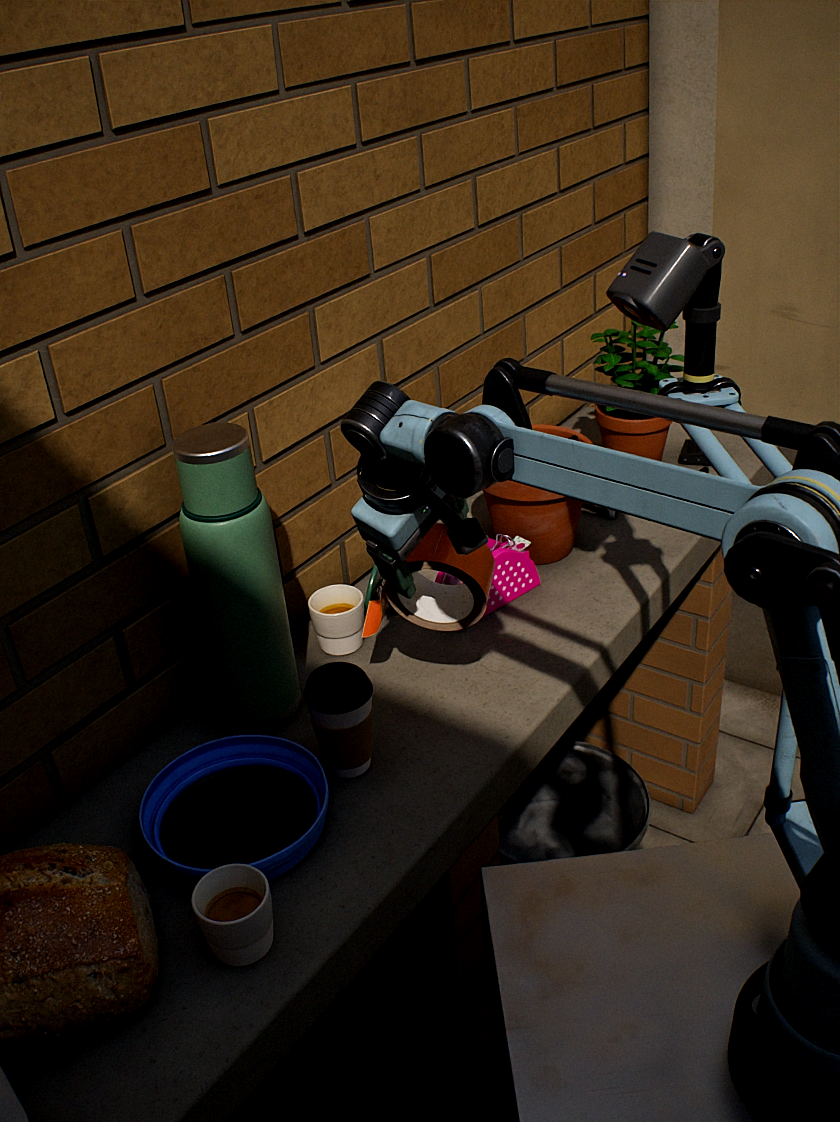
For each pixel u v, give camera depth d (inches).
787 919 34.75
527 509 49.99
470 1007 47.59
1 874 31.64
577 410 68.97
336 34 42.28
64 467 36.53
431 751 41.00
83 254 35.00
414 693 44.30
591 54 59.55
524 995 33.30
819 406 69.41
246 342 42.38
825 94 60.13
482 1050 50.26
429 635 47.92
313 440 47.51
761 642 80.85
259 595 39.78
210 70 37.38
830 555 20.95
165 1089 29.07
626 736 72.50
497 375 30.03
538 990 33.42
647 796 60.76
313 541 49.07
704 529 25.73
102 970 30.06
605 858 38.09
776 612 23.41
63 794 40.07
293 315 44.48
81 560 38.11
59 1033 29.97
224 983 32.22
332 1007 54.82
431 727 42.27
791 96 61.40
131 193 35.98
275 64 39.92
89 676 39.71
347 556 51.55
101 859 33.33
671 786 71.99
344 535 51.17
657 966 33.72
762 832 69.83
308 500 48.27
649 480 26.35
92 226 35.14
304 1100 55.93
